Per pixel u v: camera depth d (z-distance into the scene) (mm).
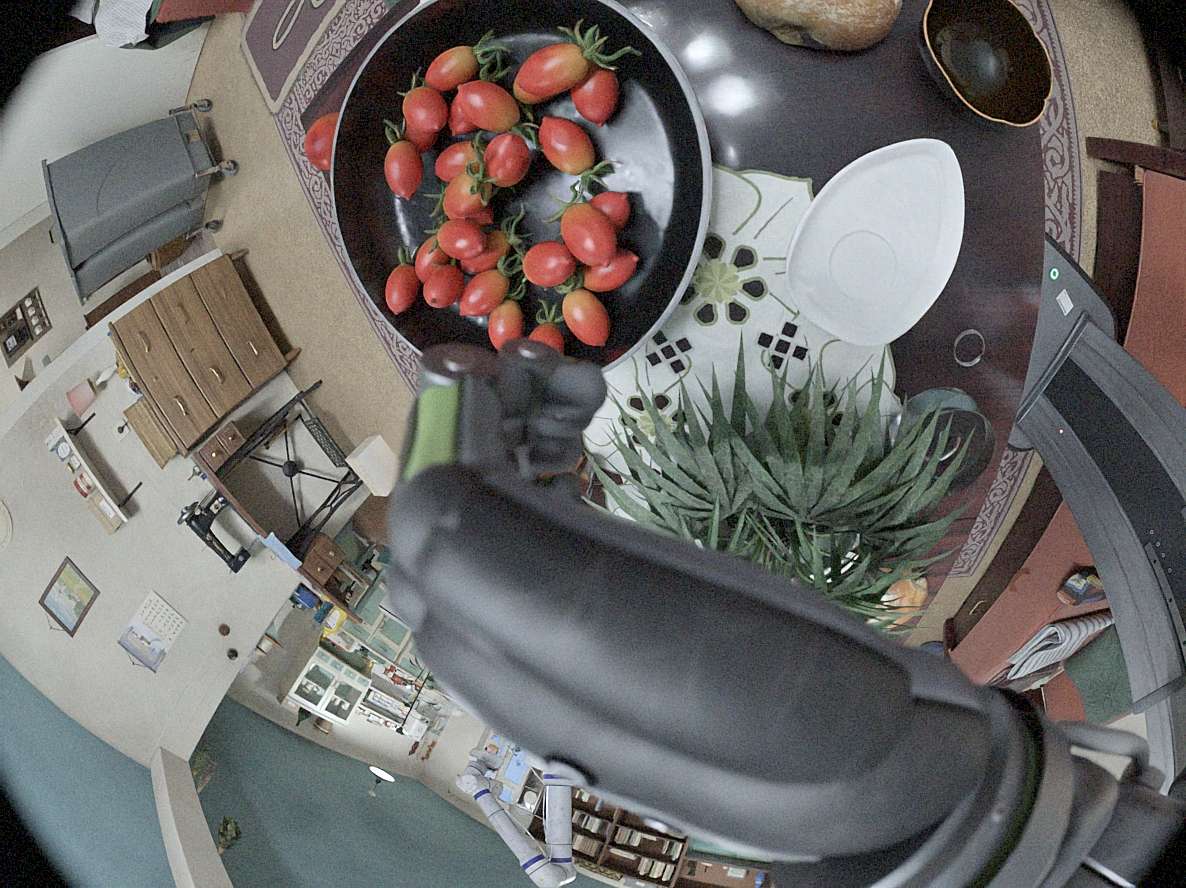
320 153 200
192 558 1141
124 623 700
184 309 900
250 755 1507
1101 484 229
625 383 329
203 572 1185
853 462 170
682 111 154
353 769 2837
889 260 183
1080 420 287
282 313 1373
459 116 179
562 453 110
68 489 527
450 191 195
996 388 196
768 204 195
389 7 222
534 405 77
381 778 2554
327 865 921
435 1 103
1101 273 278
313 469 1878
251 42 422
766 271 226
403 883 1172
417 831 2152
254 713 2293
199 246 1252
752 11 100
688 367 298
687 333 278
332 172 200
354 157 206
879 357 230
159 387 833
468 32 144
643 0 122
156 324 787
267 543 1338
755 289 238
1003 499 785
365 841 1467
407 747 4031
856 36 85
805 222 185
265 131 719
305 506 1811
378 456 1708
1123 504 180
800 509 199
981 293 164
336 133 175
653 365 308
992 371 191
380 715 3660
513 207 245
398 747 3902
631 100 171
